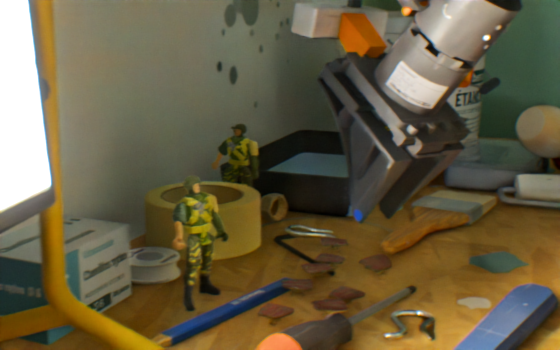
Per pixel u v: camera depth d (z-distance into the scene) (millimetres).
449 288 677
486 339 546
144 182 917
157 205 783
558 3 1338
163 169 952
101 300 650
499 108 1402
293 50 1279
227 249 769
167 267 719
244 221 776
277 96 1231
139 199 909
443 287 680
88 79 822
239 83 1118
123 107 877
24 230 672
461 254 759
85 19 815
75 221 693
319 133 1156
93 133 832
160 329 617
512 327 564
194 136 1013
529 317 581
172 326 622
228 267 747
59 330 605
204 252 667
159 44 936
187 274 656
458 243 790
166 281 715
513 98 1388
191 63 1002
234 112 1107
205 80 1034
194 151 1014
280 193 918
